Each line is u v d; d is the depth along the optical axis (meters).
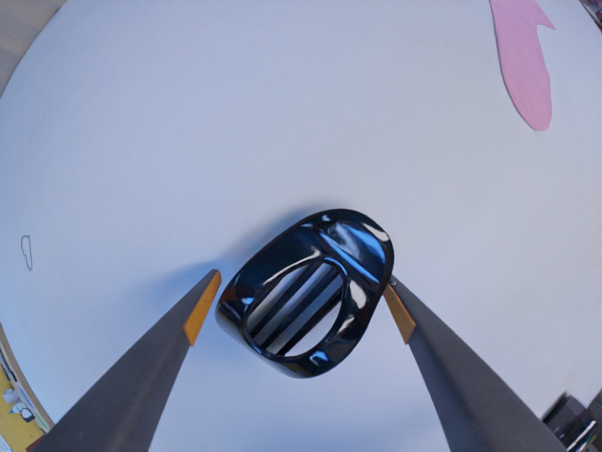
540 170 0.101
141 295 0.141
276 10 0.118
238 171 0.127
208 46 0.125
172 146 0.131
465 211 0.112
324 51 0.117
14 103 0.180
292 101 0.121
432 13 0.104
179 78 0.129
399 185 0.117
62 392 0.190
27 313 0.185
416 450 0.122
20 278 0.180
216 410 0.140
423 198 0.116
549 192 0.100
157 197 0.134
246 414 0.137
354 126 0.118
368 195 0.119
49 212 0.155
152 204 0.135
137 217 0.137
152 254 0.137
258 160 0.125
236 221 0.129
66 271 0.154
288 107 0.122
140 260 0.139
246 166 0.126
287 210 0.125
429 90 0.110
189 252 0.133
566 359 0.096
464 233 0.113
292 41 0.119
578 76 0.075
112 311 0.147
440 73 0.108
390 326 0.121
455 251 0.114
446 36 0.104
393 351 0.122
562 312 0.099
